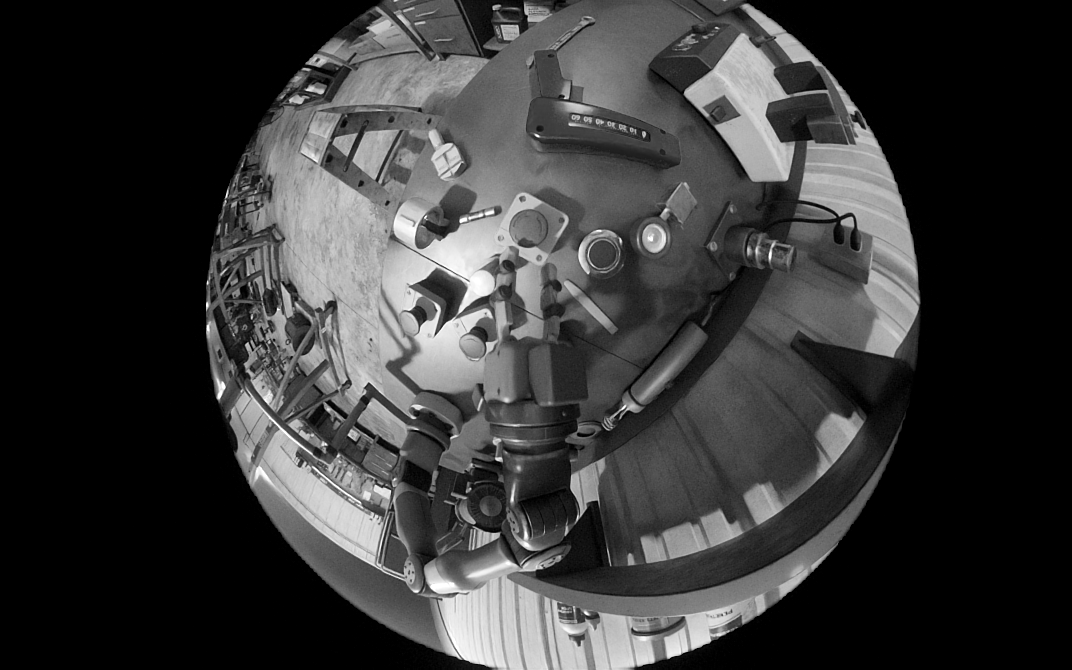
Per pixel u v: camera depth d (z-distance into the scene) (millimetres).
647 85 140
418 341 303
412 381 348
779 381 176
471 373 343
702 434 272
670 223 251
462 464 567
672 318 326
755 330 252
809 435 77
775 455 117
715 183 217
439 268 253
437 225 206
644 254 227
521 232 173
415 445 253
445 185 201
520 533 66
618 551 207
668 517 203
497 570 54
